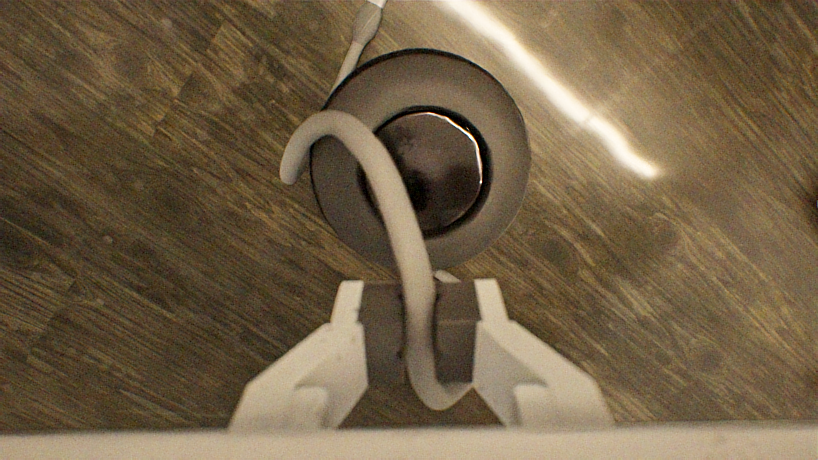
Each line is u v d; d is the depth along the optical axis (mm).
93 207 262
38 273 272
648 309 313
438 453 52
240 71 243
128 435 56
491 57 250
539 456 52
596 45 252
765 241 302
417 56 149
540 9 244
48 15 228
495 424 336
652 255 299
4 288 274
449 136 154
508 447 53
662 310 314
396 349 91
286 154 161
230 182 263
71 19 230
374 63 152
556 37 249
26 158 250
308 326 298
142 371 300
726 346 328
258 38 239
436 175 158
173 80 242
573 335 315
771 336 328
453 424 333
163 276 279
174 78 242
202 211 267
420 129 152
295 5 235
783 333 328
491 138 151
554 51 252
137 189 260
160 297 283
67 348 290
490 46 248
